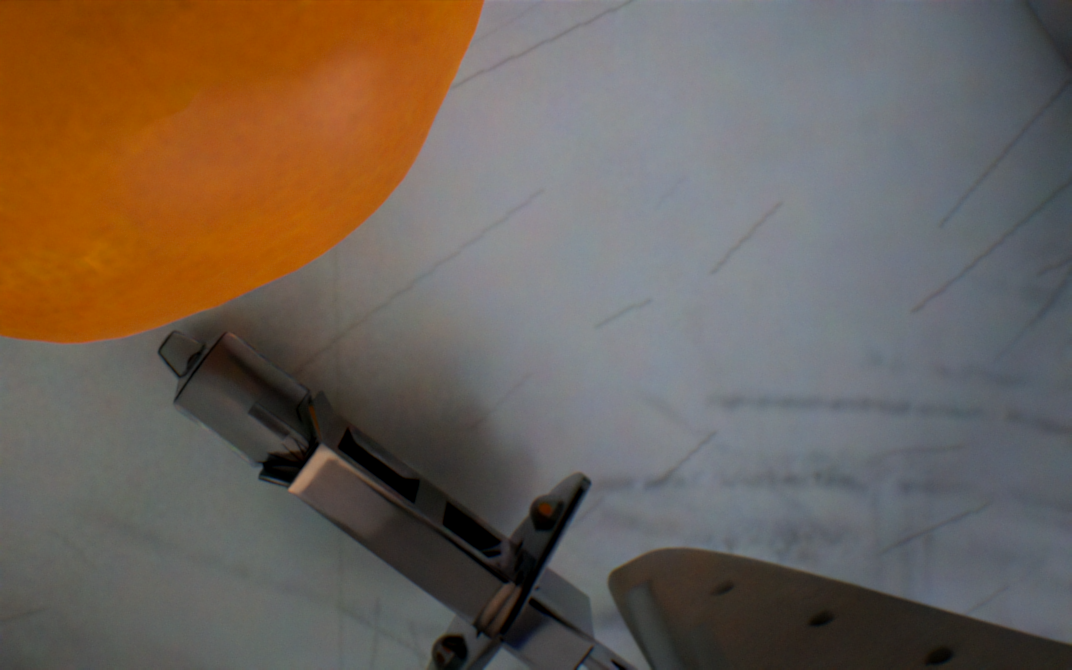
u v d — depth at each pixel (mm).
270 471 139
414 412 149
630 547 153
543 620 132
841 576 155
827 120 149
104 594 149
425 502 138
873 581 156
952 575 156
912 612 91
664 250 149
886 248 151
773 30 147
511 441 150
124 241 96
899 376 153
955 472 155
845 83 148
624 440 151
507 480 151
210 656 151
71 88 90
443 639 138
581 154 147
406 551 133
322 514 134
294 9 94
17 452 147
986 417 154
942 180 150
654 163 148
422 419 149
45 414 146
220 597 150
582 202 148
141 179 94
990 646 84
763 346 151
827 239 150
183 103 92
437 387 149
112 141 92
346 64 97
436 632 153
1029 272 152
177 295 104
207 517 149
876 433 153
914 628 89
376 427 149
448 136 146
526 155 147
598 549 153
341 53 97
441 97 112
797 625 96
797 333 151
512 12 145
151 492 148
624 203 148
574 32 145
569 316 149
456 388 149
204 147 94
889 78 148
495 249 148
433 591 133
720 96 147
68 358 146
